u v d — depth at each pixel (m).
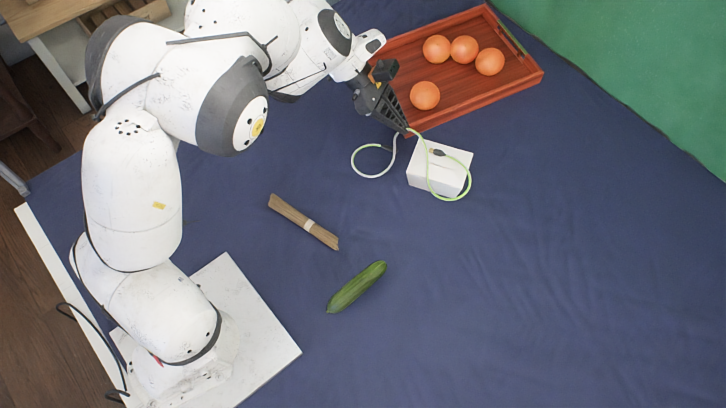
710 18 1.070
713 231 1.200
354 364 1.074
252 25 0.629
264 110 0.609
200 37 0.595
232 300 1.124
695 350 1.079
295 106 1.379
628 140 1.317
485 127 1.341
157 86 0.574
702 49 1.122
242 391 1.039
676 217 1.218
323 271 1.167
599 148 1.307
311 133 1.339
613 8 1.240
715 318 1.108
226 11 0.613
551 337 1.094
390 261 1.176
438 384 1.054
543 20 1.431
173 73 0.572
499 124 1.344
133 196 0.585
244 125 0.588
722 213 1.221
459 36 1.402
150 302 0.723
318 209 1.239
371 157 1.303
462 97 1.376
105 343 1.097
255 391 1.048
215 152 0.602
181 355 0.733
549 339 1.093
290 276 1.163
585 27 1.335
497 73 1.411
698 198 1.240
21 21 1.903
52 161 2.172
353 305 1.131
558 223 1.214
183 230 1.218
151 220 0.619
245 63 0.599
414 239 1.200
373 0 1.555
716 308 1.118
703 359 1.070
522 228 1.210
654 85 1.266
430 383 1.055
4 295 1.909
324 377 1.063
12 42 2.346
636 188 1.254
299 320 1.117
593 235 1.199
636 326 1.103
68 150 2.196
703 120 1.211
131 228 0.615
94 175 0.573
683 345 1.084
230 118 0.571
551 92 1.390
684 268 1.160
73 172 1.294
